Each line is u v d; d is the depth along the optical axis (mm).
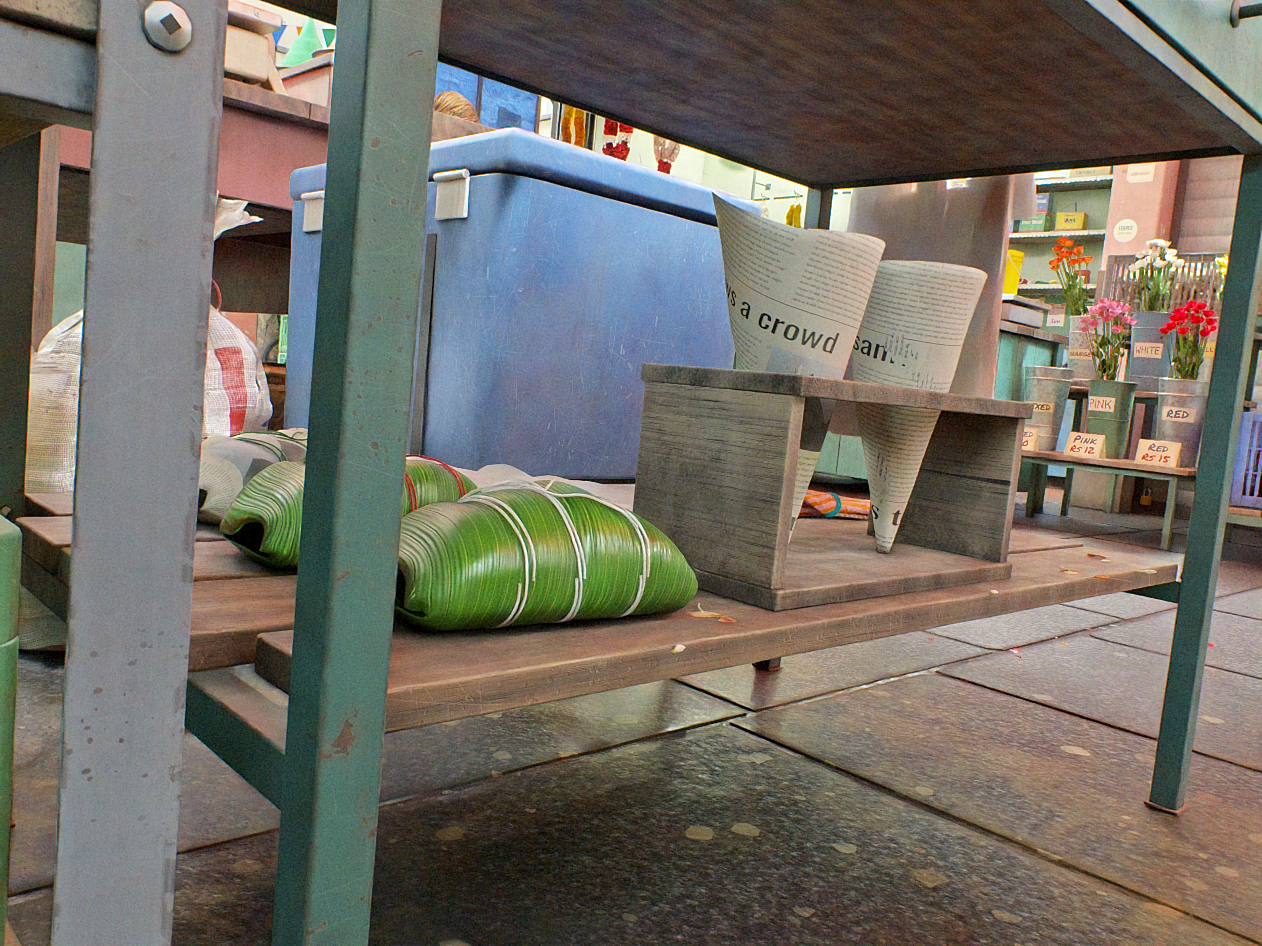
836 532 938
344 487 318
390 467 329
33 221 682
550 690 426
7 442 688
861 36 748
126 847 266
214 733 394
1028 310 4038
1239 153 939
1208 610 952
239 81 1552
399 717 376
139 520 258
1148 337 3570
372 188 312
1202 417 3212
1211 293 3627
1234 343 930
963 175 1141
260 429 1229
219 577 527
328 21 818
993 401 711
